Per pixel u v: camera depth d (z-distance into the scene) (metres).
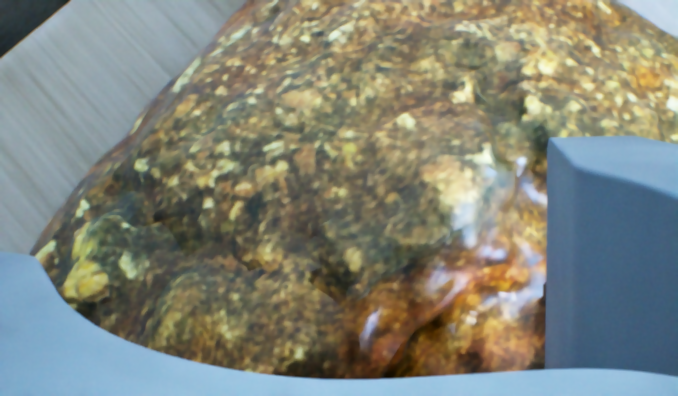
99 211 0.232
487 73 0.219
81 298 0.224
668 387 0.092
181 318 0.211
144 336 0.216
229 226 0.214
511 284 0.213
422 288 0.205
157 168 0.224
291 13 0.235
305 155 0.214
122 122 0.305
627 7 0.261
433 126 0.210
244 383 0.096
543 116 0.211
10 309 0.114
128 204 0.227
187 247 0.219
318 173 0.212
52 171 0.303
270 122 0.220
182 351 0.212
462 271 0.208
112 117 0.305
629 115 0.218
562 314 0.163
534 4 0.231
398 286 0.206
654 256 0.133
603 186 0.139
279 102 0.220
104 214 0.228
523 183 0.215
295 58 0.228
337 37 0.226
